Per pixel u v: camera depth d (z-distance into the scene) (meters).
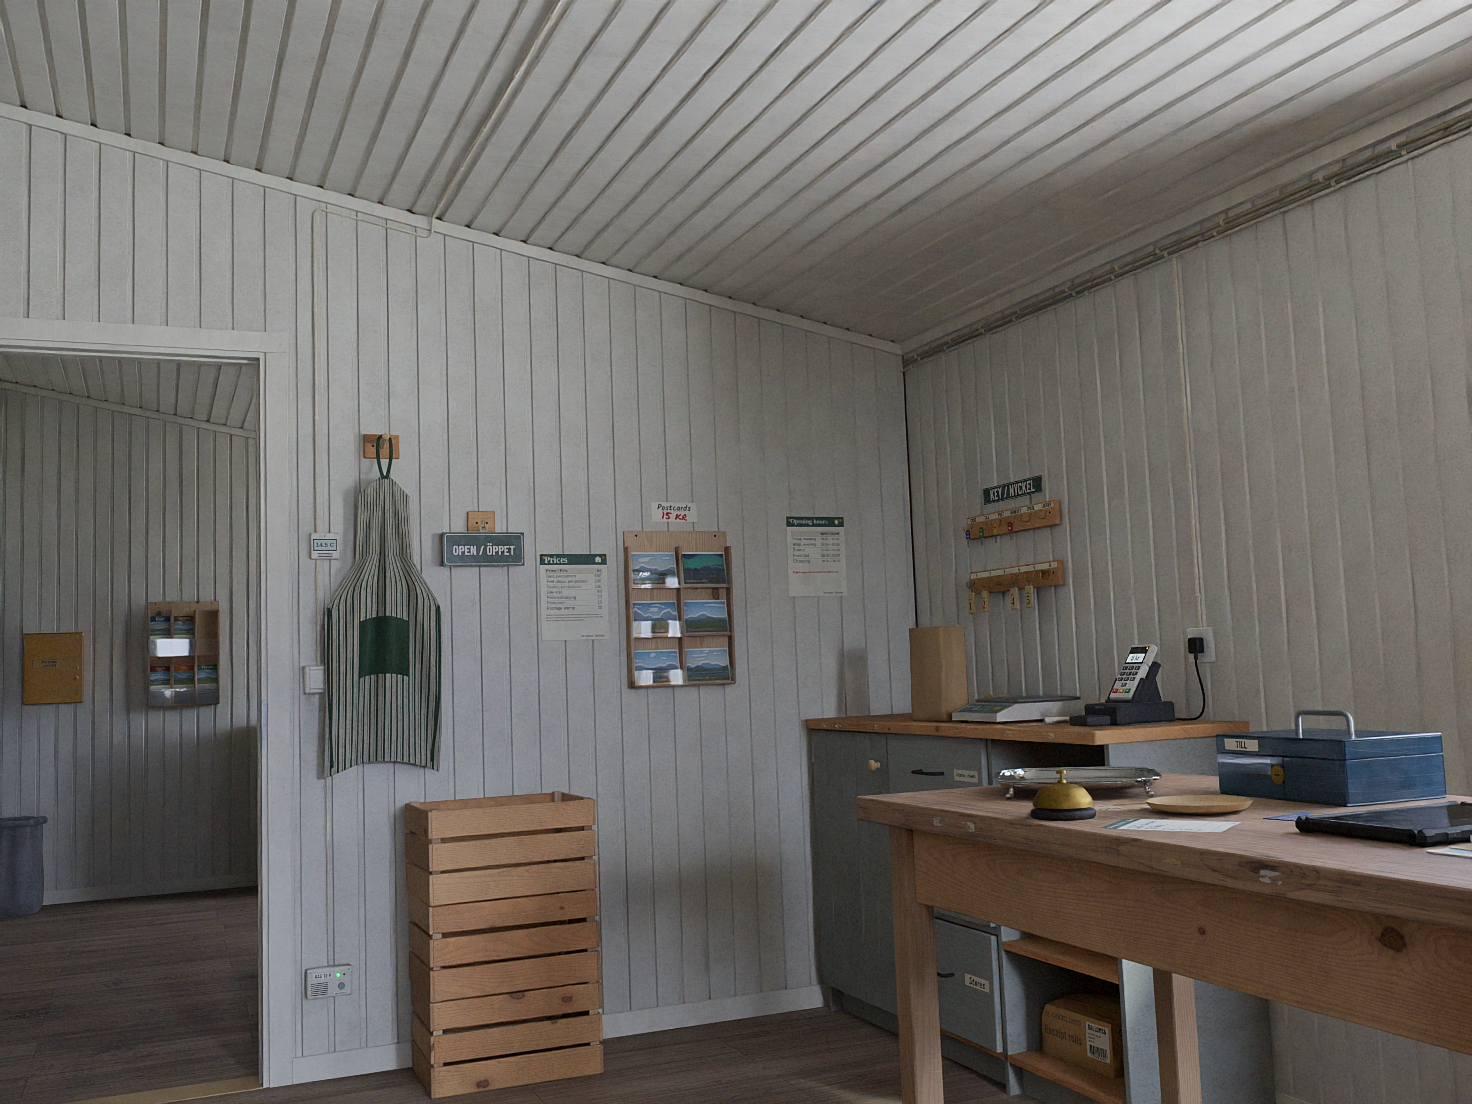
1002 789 2.262
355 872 3.785
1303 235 3.023
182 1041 4.150
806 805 4.335
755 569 4.351
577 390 4.181
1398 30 2.509
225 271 3.815
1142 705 3.197
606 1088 3.520
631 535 4.190
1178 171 3.161
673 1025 4.085
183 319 3.759
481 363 4.073
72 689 6.988
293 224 3.908
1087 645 3.719
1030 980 3.393
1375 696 2.842
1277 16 2.515
